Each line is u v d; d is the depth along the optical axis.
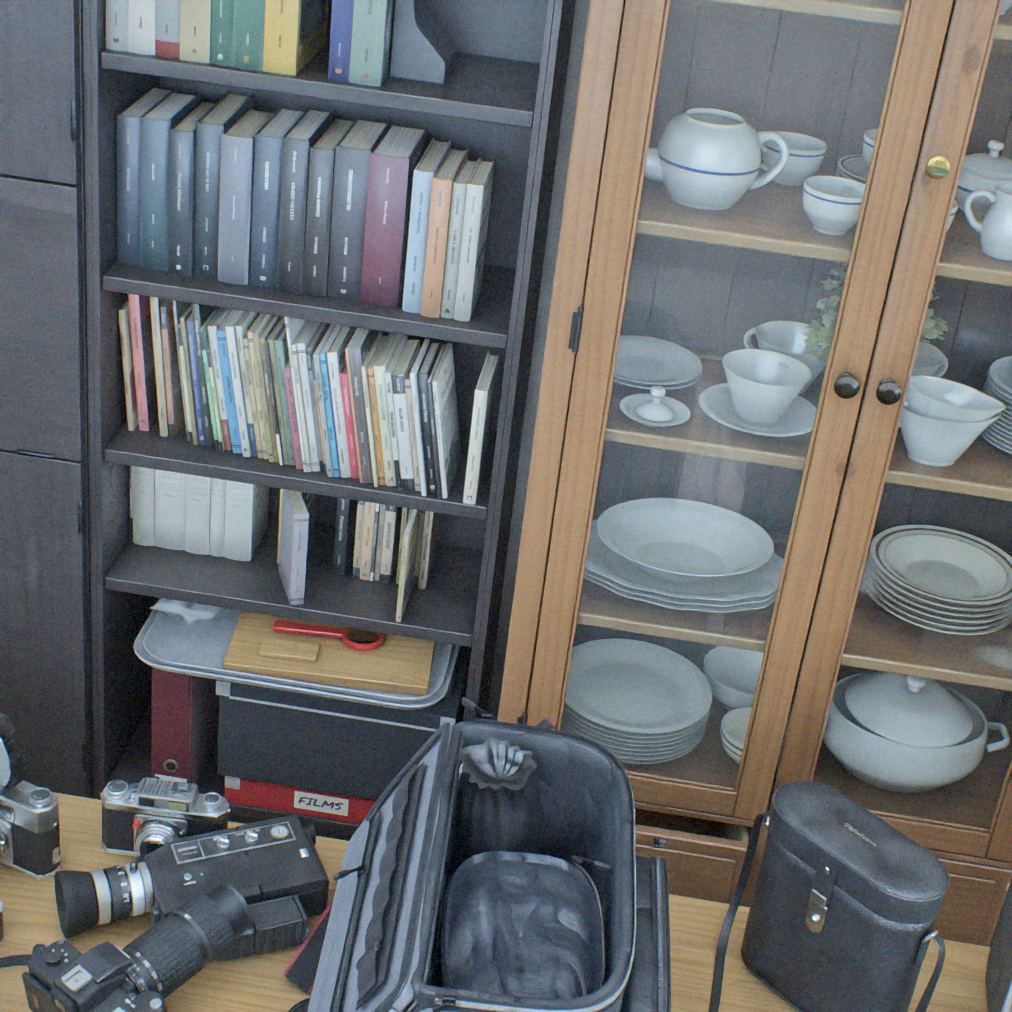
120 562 2.612
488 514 2.425
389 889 1.721
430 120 2.441
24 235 2.287
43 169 2.239
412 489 2.448
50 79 2.179
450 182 2.235
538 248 2.348
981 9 1.921
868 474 2.212
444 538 2.767
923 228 2.049
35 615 2.583
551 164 2.352
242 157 2.268
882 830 1.843
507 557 2.803
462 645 2.547
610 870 1.764
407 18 2.181
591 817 1.916
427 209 2.263
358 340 2.384
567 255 2.121
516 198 2.480
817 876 1.823
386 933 1.650
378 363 2.383
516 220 2.496
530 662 2.416
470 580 2.676
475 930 1.669
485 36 2.374
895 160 2.014
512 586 2.828
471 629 2.550
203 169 2.297
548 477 2.272
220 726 2.673
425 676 2.590
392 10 2.180
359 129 2.337
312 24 2.240
